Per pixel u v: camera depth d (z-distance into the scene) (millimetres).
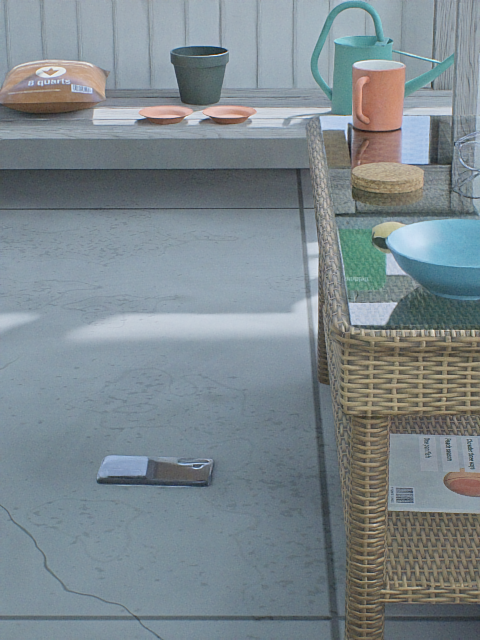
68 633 1809
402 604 1866
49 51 3779
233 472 2216
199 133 3326
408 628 1814
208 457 2264
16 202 3587
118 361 2630
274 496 2143
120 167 3875
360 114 2266
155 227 3387
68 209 3528
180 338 2733
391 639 1792
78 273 3085
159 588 1906
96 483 2185
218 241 3285
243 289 2984
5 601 1879
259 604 1868
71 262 3153
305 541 2018
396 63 2322
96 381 2546
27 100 3350
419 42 3758
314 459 2255
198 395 2486
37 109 3388
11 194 3654
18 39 3770
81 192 3667
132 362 2625
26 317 2842
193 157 3863
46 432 2353
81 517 2087
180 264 3136
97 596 1889
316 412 2418
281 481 2187
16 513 2100
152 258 3175
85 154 3865
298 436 2332
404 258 1564
